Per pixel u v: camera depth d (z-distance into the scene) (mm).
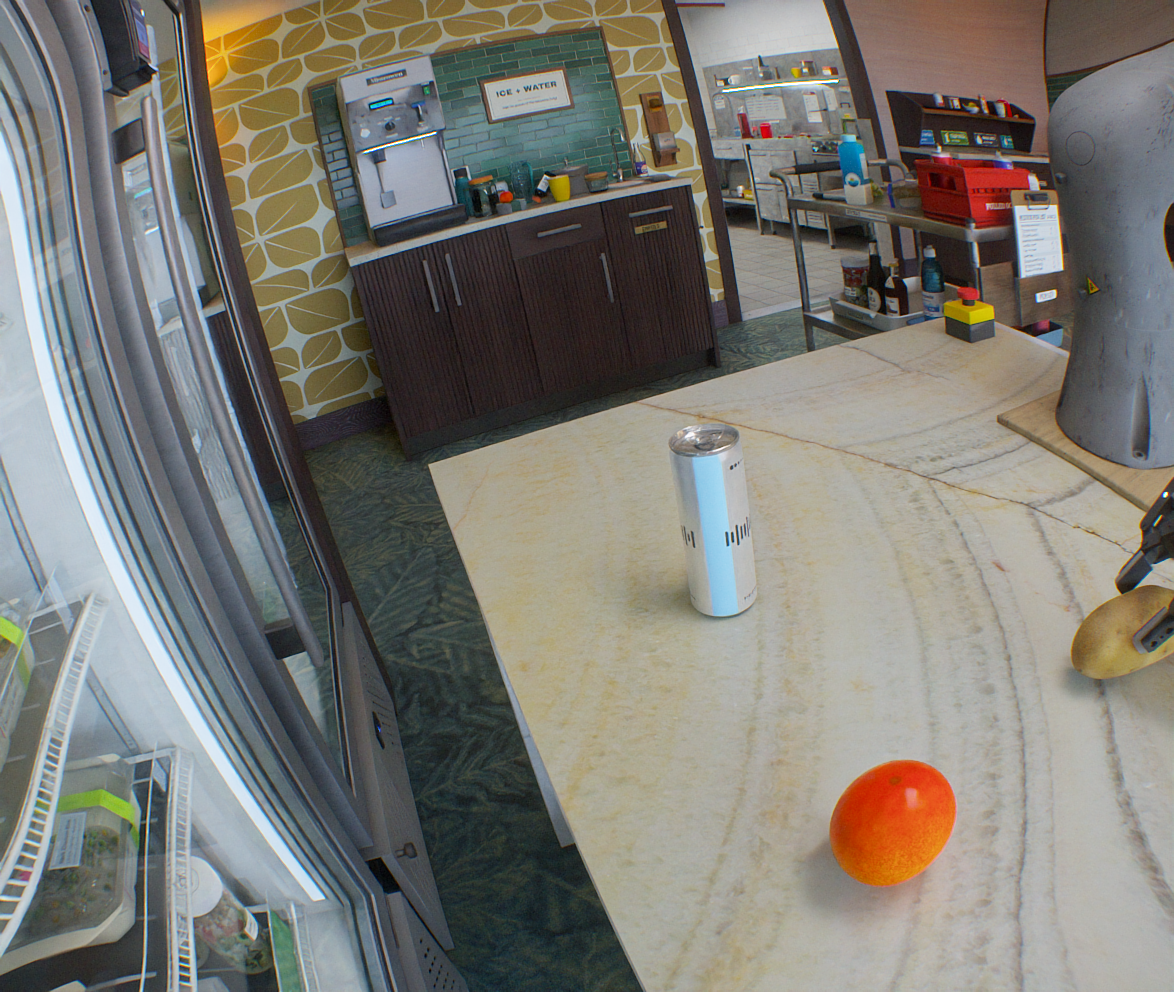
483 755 1688
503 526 881
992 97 4126
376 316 3092
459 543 867
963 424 864
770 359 3587
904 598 612
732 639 623
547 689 617
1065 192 603
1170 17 3454
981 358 1040
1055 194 1340
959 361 1045
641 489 892
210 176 1286
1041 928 294
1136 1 3553
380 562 2599
